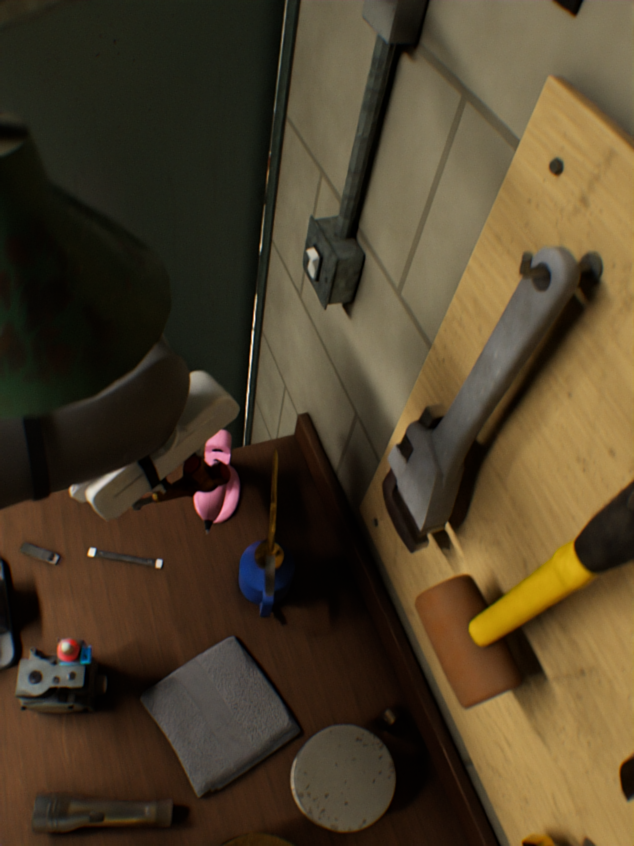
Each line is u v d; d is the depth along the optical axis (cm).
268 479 99.0
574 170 34.2
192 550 90.0
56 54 62.6
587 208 34.0
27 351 23.6
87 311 24.8
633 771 34.1
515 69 39.0
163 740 74.4
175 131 78.1
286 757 75.7
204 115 78.2
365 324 72.2
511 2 37.5
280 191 89.5
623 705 40.1
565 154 34.5
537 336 36.2
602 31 31.8
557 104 34.0
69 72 64.9
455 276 52.3
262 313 113.0
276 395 117.7
